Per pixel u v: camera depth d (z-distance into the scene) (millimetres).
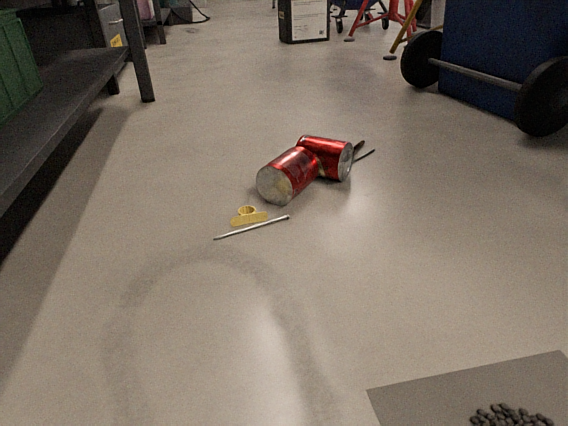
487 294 574
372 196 830
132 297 604
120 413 444
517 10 1065
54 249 721
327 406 440
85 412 447
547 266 619
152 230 759
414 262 642
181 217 794
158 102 1516
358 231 724
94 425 434
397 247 678
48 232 770
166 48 2605
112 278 644
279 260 663
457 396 442
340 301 576
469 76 1275
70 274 658
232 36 2934
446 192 830
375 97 1437
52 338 542
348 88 1558
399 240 695
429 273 618
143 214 811
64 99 838
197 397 457
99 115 1409
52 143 643
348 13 3915
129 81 1841
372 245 686
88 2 1464
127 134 1226
